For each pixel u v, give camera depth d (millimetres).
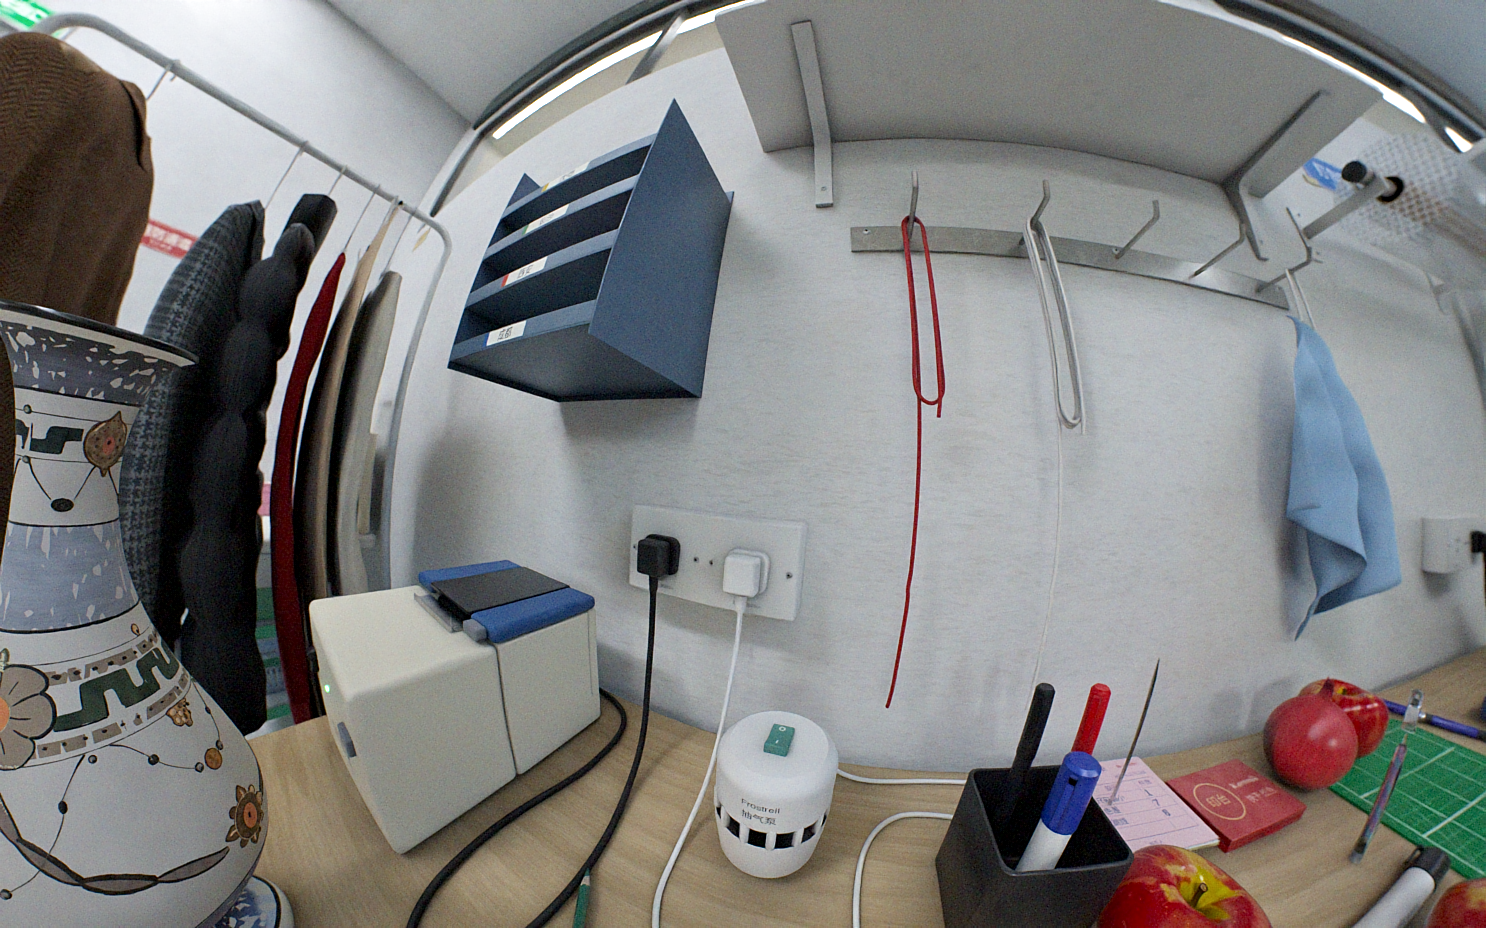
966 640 239
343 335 232
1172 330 206
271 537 153
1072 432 236
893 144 324
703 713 292
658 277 246
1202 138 143
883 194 318
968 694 228
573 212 217
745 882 111
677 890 100
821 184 330
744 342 336
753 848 109
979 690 226
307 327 185
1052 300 253
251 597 127
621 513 350
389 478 407
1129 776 121
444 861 69
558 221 225
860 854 129
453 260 661
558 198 256
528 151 654
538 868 91
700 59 495
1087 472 227
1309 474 98
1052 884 52
